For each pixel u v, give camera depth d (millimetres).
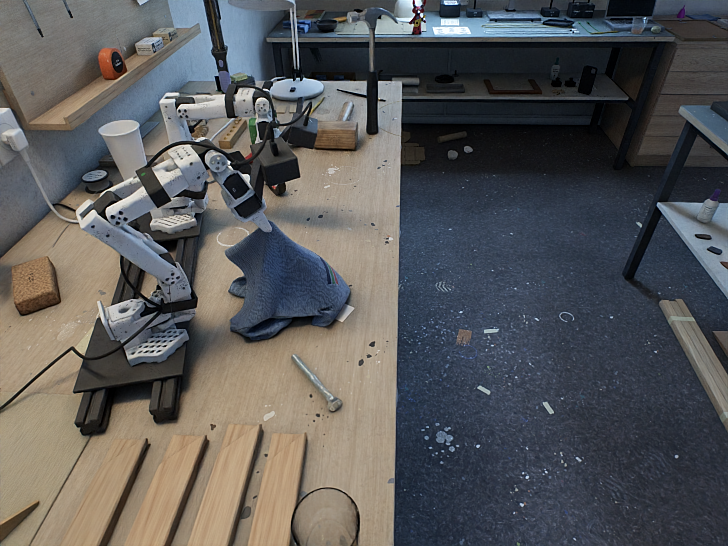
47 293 831
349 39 2647
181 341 717
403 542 1374
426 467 1547
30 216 1051
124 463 597
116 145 1104
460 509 1442
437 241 2502
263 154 632
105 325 651
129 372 682
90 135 1248
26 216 1040
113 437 645
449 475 1525
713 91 2748
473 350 1924
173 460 601
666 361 1863
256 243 771
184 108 816
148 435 647
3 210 978
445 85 3083
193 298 734
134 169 1154
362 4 3210
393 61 3427
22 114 984
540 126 3615
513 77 3216
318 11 3066
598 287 2202
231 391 700
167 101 820
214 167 604
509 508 1442
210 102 829
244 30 2450
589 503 1449
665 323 2019
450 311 2098
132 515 565
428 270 2319
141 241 632
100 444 638
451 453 1583
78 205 1114
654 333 1976
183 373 684
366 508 566
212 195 1138
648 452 1573
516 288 2207
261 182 645
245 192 648
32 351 767
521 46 2645
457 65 3415
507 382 1800
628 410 1696
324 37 2649
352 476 597
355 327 795
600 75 3215
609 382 1791
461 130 3585
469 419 1680
